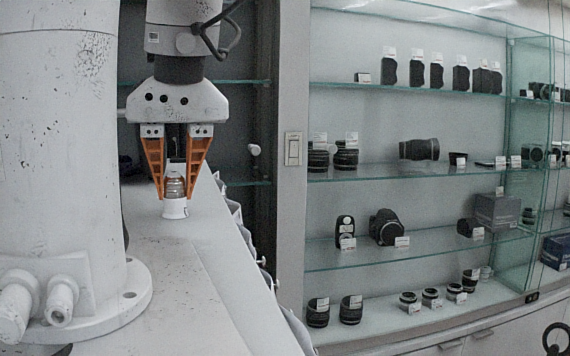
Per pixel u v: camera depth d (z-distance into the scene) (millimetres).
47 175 179
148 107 395
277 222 1036
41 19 164
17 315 144
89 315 192
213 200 535
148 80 402
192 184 456
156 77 393
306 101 1004
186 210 460
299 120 1007
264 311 258
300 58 982
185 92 401
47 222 181
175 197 447
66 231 188
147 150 420
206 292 254
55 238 184
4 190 171
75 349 175
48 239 182
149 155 429
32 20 162
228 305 264
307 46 981
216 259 342
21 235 176
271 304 268
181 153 821
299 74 988
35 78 168
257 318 249
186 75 388
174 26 356
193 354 185
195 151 438
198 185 619
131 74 1169
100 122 203
